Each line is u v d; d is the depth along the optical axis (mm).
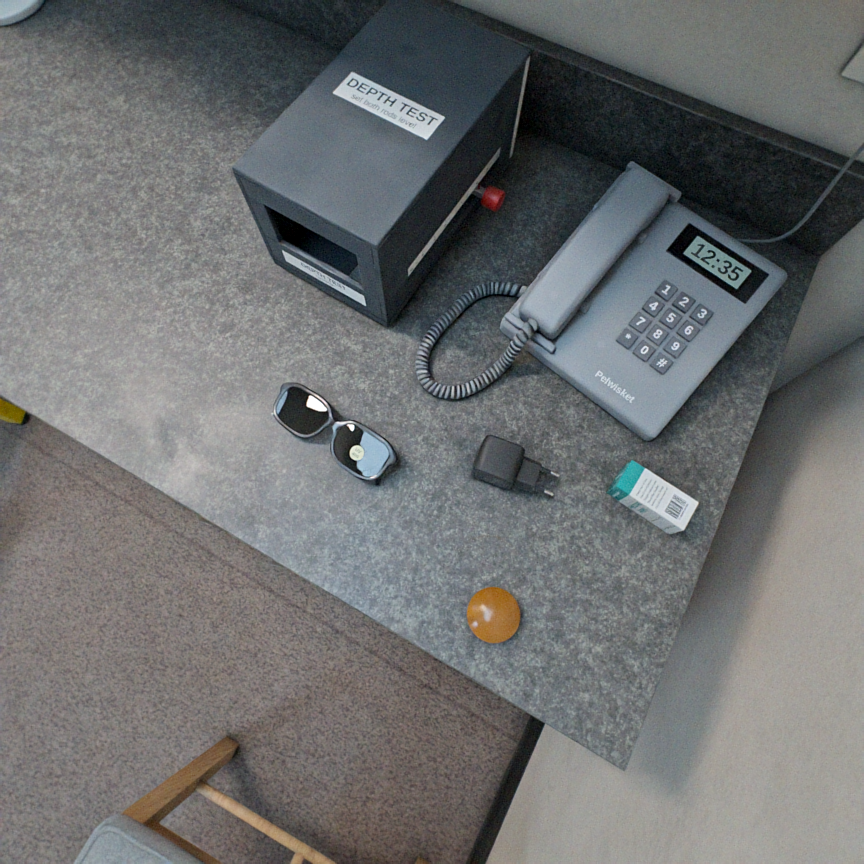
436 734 1209
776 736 483
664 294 524
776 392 854
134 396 543
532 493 515
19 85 673
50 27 705
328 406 516
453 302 581
